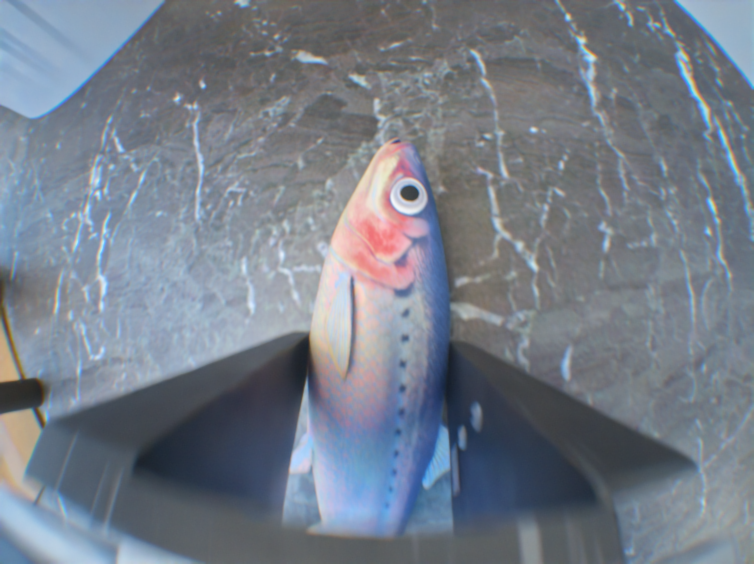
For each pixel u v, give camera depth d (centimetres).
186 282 14.7
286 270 14.3
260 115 15.1
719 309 12.4
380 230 10.4
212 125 15.4
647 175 13.4
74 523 14.2
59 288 15.5
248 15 16.1
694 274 12.8
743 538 10.3
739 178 12.8
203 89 15.7
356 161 14.5
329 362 10.5
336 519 11.2
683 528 11.3
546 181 13.8
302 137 14.8
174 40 16.5
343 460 10.6
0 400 11.2
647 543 11.6
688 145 13.3
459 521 7.6
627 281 13.1
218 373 6.3
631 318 13.0
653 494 11.9
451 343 11.4
